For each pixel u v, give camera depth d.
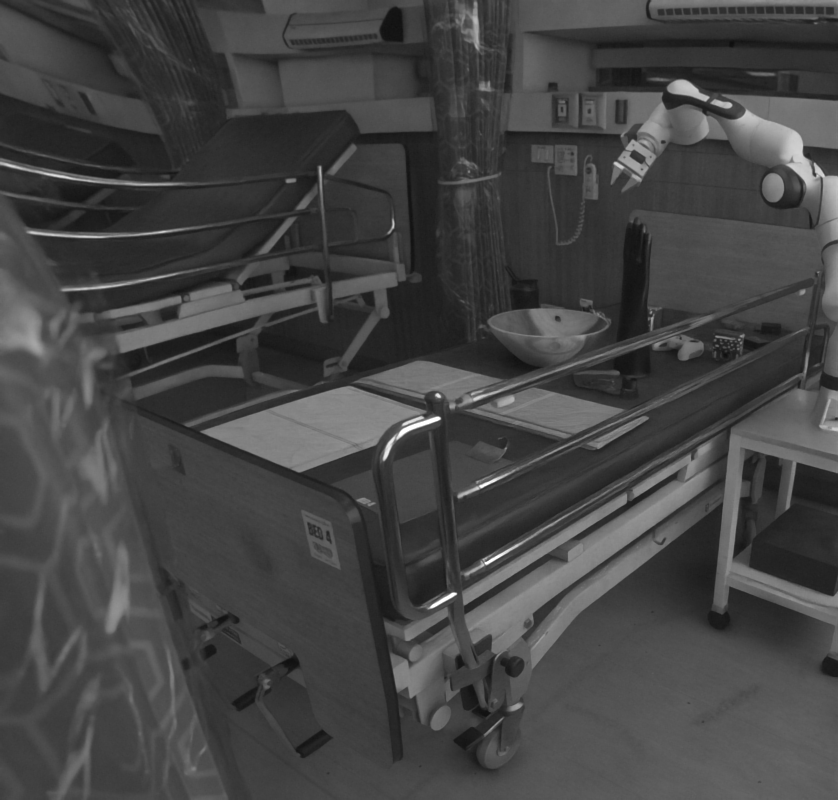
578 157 3.052
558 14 2.765
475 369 2.070
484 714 1.362
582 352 2.059
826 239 1.794
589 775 1.754
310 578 1.115
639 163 1.968
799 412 2.089
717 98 1.840
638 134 1.985
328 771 1.719
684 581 2.528
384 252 3.285
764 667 2.141
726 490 2.049
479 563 1.223
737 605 2.415
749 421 2.004
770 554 2.140
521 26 2.868
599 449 1.611
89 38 4.932
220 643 2.103
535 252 3.369
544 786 1.718
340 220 3.352
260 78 3.965
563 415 1.741
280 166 2.666
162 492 1.305
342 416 1.677
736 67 2.966
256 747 1.765
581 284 3.311
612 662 2.125
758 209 2.756
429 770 1.742
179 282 2.391
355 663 1.153
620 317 2.028
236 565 1.243
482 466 1.484
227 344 4.870
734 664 2.145
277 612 1.229
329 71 3.712
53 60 4.968
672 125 1.972
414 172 3.541
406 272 3.263
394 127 3.436
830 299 1.773
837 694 2.055
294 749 1.351
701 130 1.968
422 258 3.749
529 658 1.676
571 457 1.565
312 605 1.148
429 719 1.386
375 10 3.134
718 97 1.841
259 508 1.112
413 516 1.285
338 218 3.354
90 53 5.071
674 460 1.854
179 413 3.711
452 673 1.313
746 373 2.175
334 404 1.744
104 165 2.827
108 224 5.357
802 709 1.993
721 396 1.985
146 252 2.443
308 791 1.662
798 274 2.659
